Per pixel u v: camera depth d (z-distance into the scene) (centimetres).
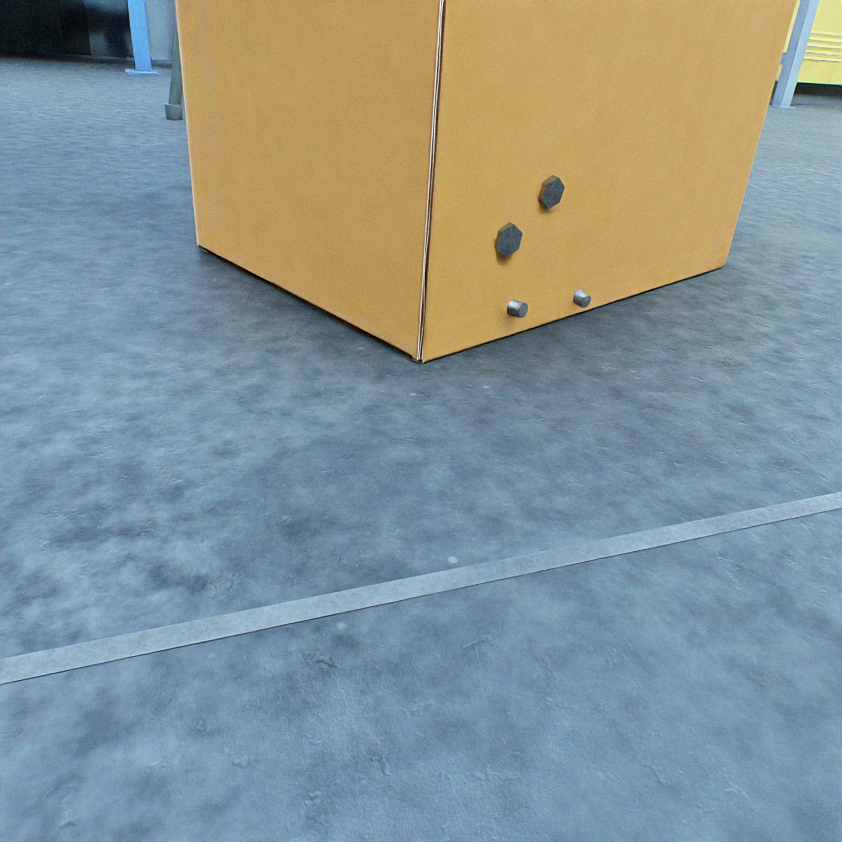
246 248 52.3
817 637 24.8
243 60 45.8
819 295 60.4
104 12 228.4
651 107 47.7
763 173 118.5
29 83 151.7
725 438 37.0
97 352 40.3
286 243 48.2
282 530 27.7
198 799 18.1
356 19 37.3
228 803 18.1
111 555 25.8
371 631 23.5
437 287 40.3
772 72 57.4
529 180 42.1
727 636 24.5
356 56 38.1
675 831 18.3
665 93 48.2
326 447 33.3
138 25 184.5
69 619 23.0
